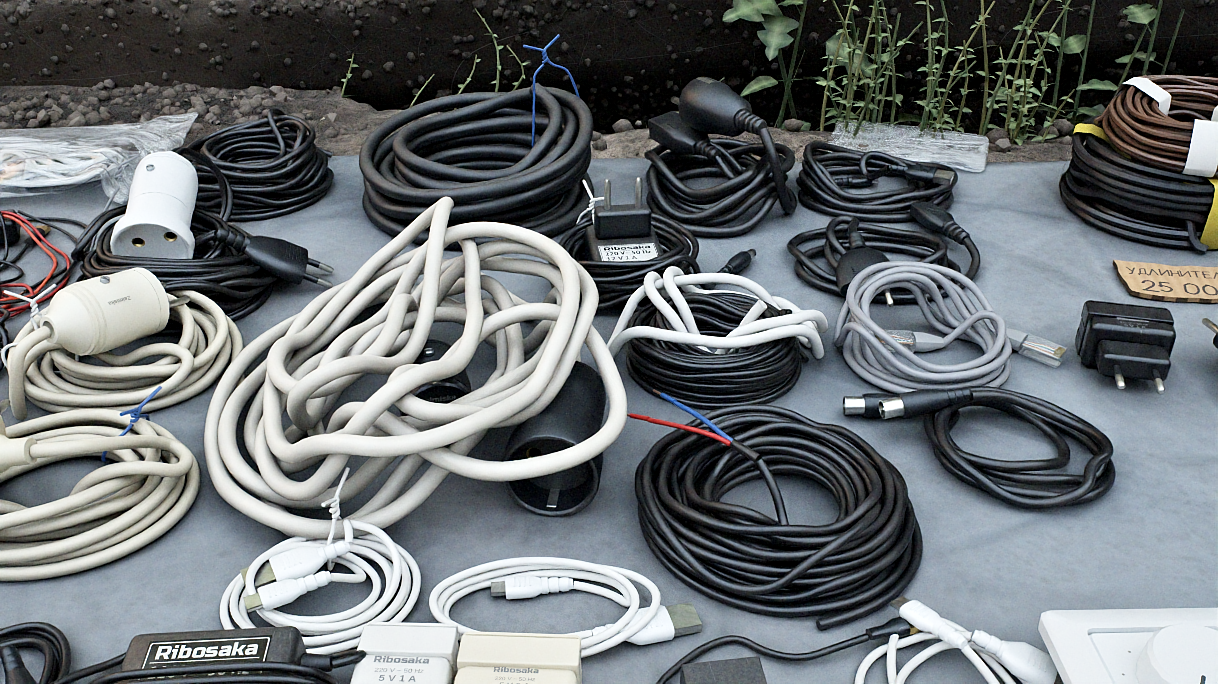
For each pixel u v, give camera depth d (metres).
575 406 0.535
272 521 0.495
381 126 0.821
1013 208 0.805
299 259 0.695
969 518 0.523
